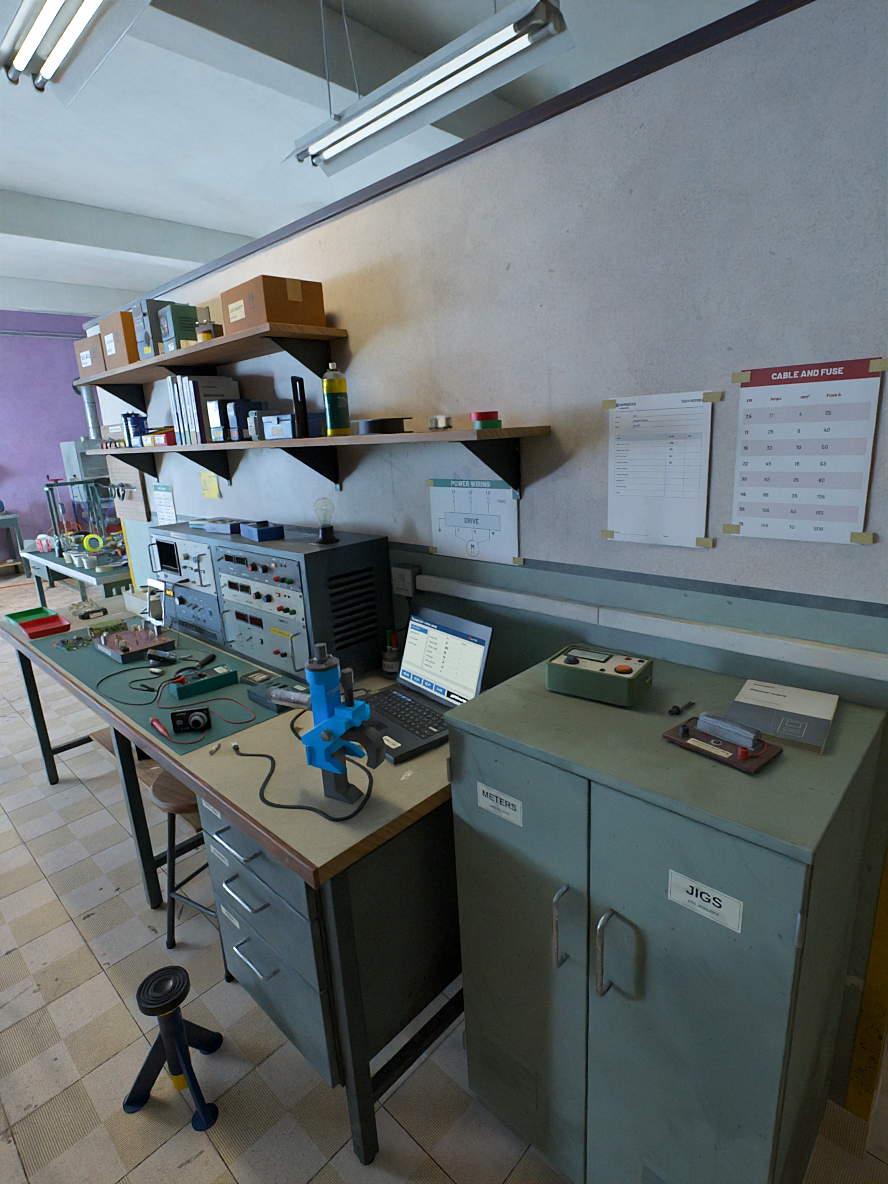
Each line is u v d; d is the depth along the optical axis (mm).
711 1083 899
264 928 1312
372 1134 1284
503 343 1424
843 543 1038
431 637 1625
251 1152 1329
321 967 1183
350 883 1206
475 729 1078
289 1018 1330
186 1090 1466
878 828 1101
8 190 4387
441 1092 1432
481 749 1084
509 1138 1331
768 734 962
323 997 1198
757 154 1003
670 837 856
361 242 1667
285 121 3667
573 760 946
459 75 2023
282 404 2090
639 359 1214
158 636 2206
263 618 1875
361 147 2476
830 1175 1230
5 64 1861
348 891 1136
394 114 2243
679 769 906
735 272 1064
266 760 1390
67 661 2104
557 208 1261
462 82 2076
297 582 1695
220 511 2570
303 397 1727
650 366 1202
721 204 1055
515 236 1342
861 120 904
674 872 864
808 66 932
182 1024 1431
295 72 2659
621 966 970
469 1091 1431
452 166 1413
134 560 3398
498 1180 1256
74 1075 1513
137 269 6577
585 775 931
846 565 1046
